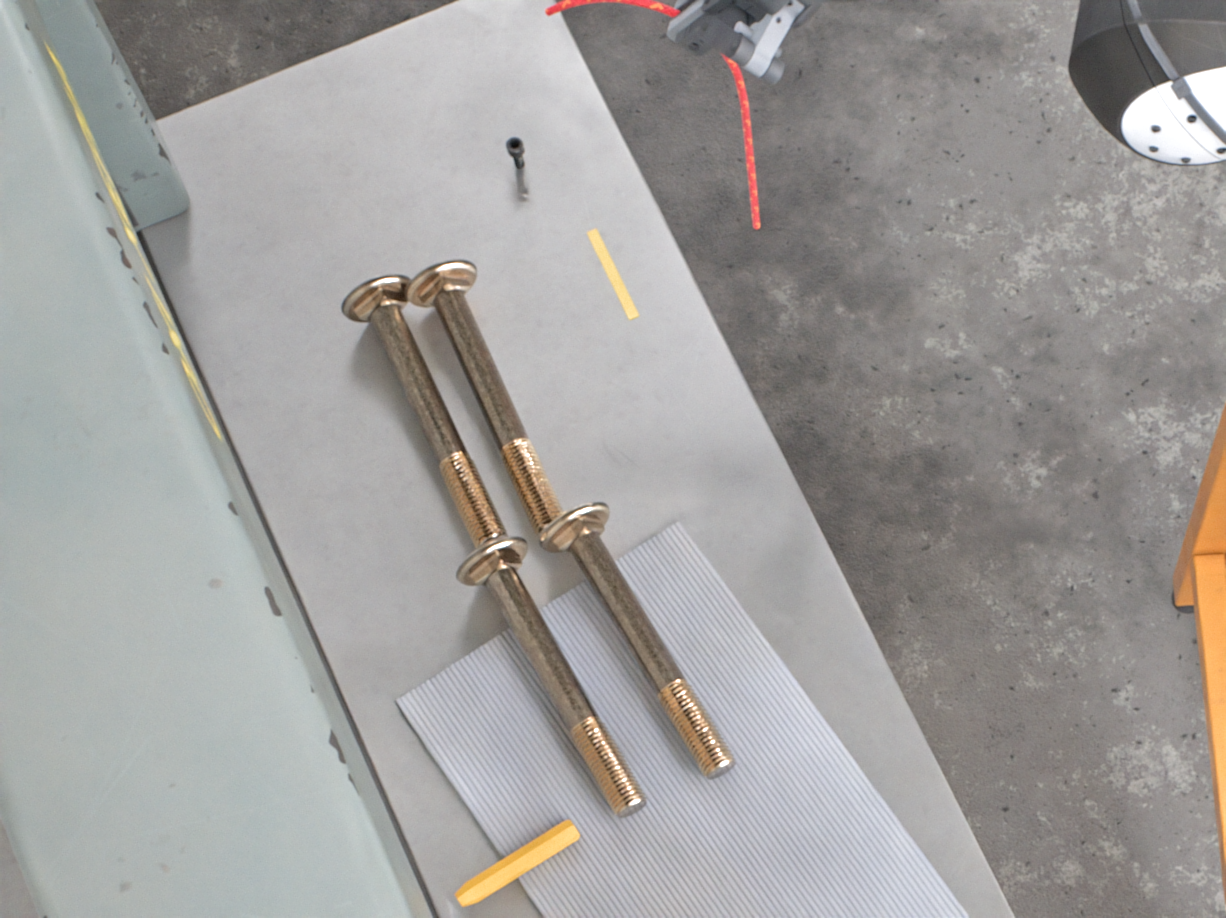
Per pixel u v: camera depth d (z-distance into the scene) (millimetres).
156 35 2226
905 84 2208
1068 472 2105
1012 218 2171
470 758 1211
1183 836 2016
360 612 1237
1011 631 2066
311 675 628
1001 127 2196
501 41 1326
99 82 1173
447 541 1247
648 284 1286
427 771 1214
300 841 609
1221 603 1927
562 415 1265
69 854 608
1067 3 2230
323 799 611
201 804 611
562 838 1188
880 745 1216
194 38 2225
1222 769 1890
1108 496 2099
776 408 2123
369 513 1251
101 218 658
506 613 1209
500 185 1302
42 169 660
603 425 1264
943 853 1201
